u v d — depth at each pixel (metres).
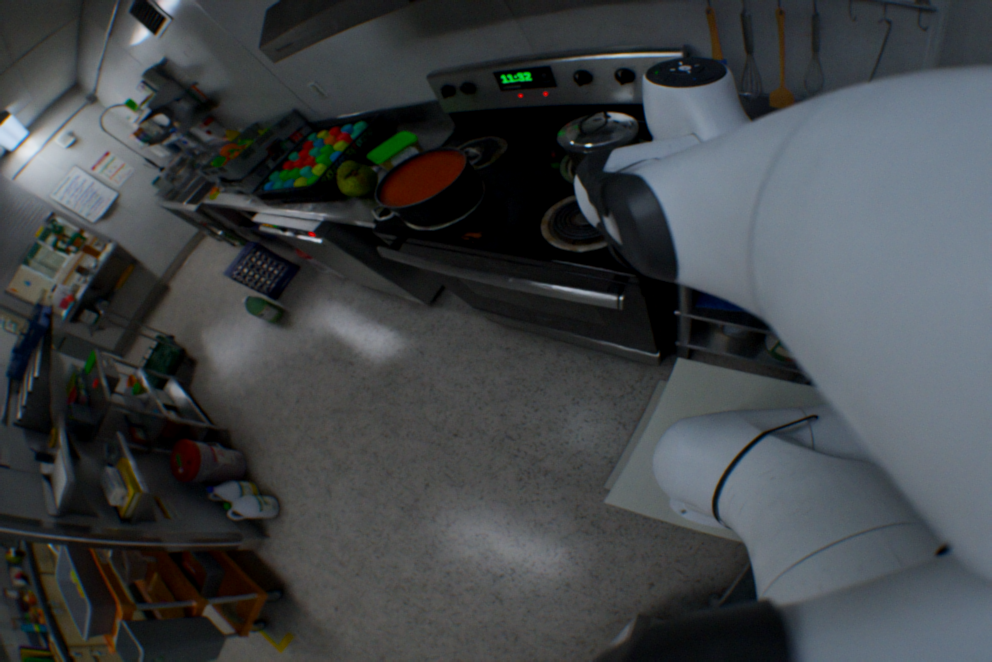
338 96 1.482
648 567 0.968
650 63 0.746
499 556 1.181
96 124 2.708
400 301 2.174
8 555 0.952
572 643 0.840
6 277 2.310
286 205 1.497
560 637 0.872
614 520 1.132
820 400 0.502
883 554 0.073
